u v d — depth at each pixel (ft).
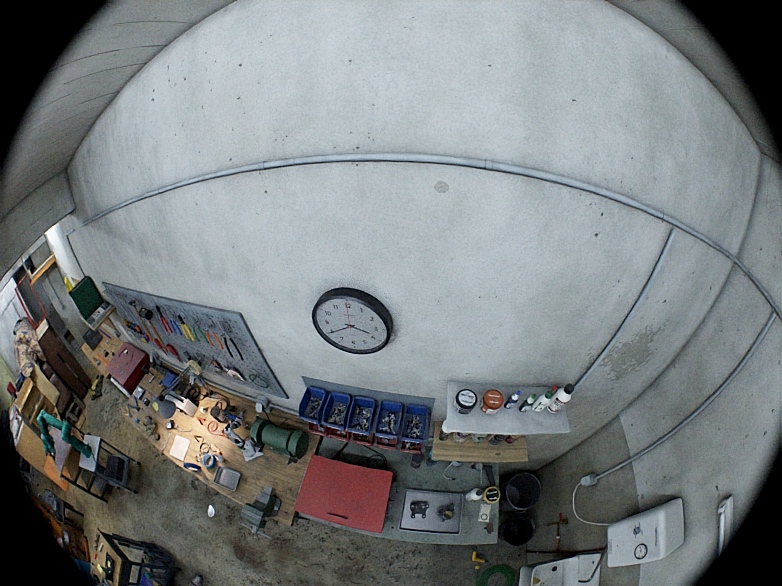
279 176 1.650
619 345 2.105
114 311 4.243
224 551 3.558
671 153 0.852
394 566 4.062
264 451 4.178
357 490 3.322
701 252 1.159
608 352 2.199
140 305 3.239
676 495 1.033
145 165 1.602
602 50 0.635
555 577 2.159
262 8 0.745
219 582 2.589
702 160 0.700
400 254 1.935
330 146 1.472
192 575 2.365
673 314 1.670
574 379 2.577
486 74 1.021
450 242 1.796
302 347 2.987
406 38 0.945
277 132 1.426
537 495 4.564
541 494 4.680
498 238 1.701
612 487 2.467
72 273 4.336
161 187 1.780
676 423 1.662
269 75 1.138
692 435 1.267
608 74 0.738
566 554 2.539
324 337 2.546
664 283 1.513
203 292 2.714
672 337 1.853
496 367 2.617
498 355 2.485
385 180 1.582
